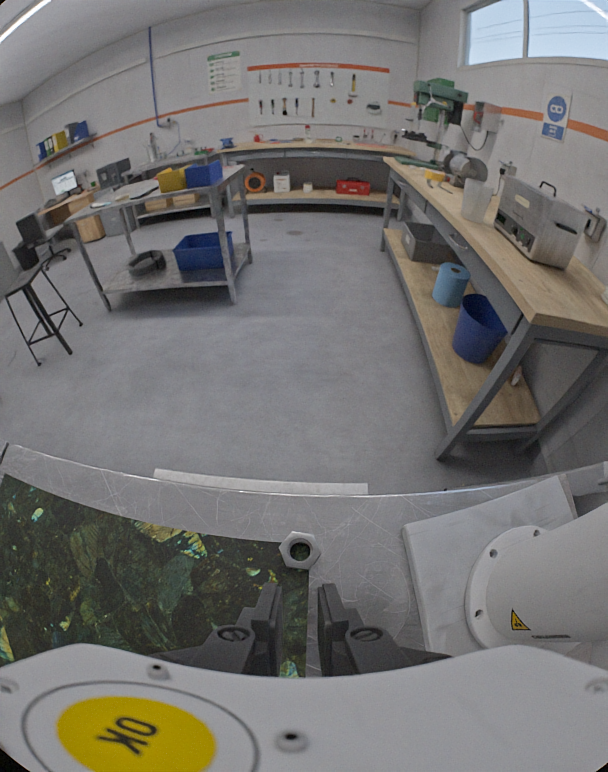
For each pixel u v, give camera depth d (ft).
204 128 8.972
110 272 8.119
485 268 2.777
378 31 5.502
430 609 0.569
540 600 0.353
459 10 2.616
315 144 8.146
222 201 11.780
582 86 1.328
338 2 4.475
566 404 2.995
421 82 3.953
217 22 5.000
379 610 0.616
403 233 6.977
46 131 6.868
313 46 6.283
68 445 4.090
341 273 7.512
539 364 3.941
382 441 4.386
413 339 5.879
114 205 4.391
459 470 4.025
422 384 5.112
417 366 5.393
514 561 0.520
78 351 5.654
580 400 2.961
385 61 6.613
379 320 6.249
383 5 4.388
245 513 0.800
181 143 9.377
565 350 3.300
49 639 0.399
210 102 8.055
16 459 0.818
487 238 2.670
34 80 3.656
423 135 5.088
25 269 9.563
